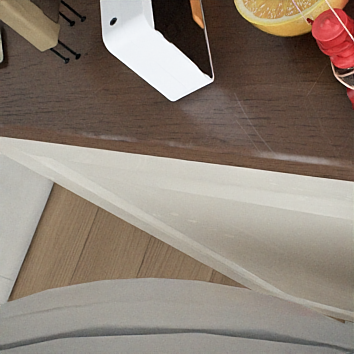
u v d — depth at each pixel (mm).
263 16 424
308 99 431
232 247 863
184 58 453
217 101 474
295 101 437
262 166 455
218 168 540
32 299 81
